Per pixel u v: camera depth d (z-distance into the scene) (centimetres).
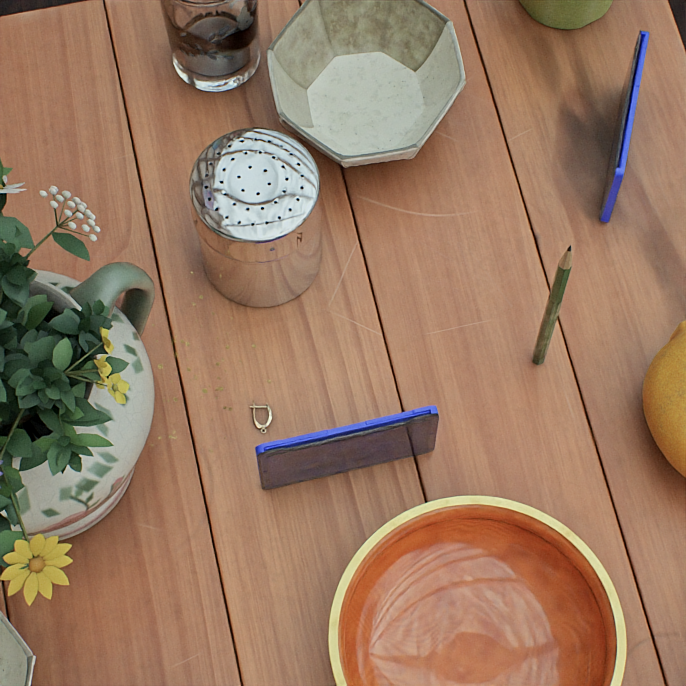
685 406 90.9
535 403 97.7
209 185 92.6
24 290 80.8
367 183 103.1
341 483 96.0
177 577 94.0
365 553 88.7
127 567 94.2
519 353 98.9
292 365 98.7
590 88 105.5
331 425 97.3
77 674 92.0
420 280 100.7
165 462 96.5
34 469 84.1
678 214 102.2
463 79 99.6
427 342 99.2
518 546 92.5
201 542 94.7
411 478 96.1
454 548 92.9
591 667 90.1
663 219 102.1
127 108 105.1
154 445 96.9
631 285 100.5
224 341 99.3
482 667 91.3
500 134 104.3
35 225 102.1
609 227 101.9
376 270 100.9
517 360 98.7
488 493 95.7
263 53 106.5
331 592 93.6
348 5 102.8
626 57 106.3
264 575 94.0
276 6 107.8
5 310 82.0
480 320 99.7
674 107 104.9
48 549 73.8
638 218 102.1
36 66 106.2
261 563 94.3
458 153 103.8
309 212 92.2
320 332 99.4
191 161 103.7
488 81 105.9
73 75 106.0
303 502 95.6
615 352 98.9
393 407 97.7
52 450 78.8
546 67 106.1
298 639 92.7
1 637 89.4
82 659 92.3
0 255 80.9
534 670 91.1
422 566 92.7
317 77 104.1
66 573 94.1
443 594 92.6
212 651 92.5
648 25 107.2
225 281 97.8
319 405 97.7
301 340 99.3
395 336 99.3
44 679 91.9
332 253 101.3
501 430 97.1
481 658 91.5
